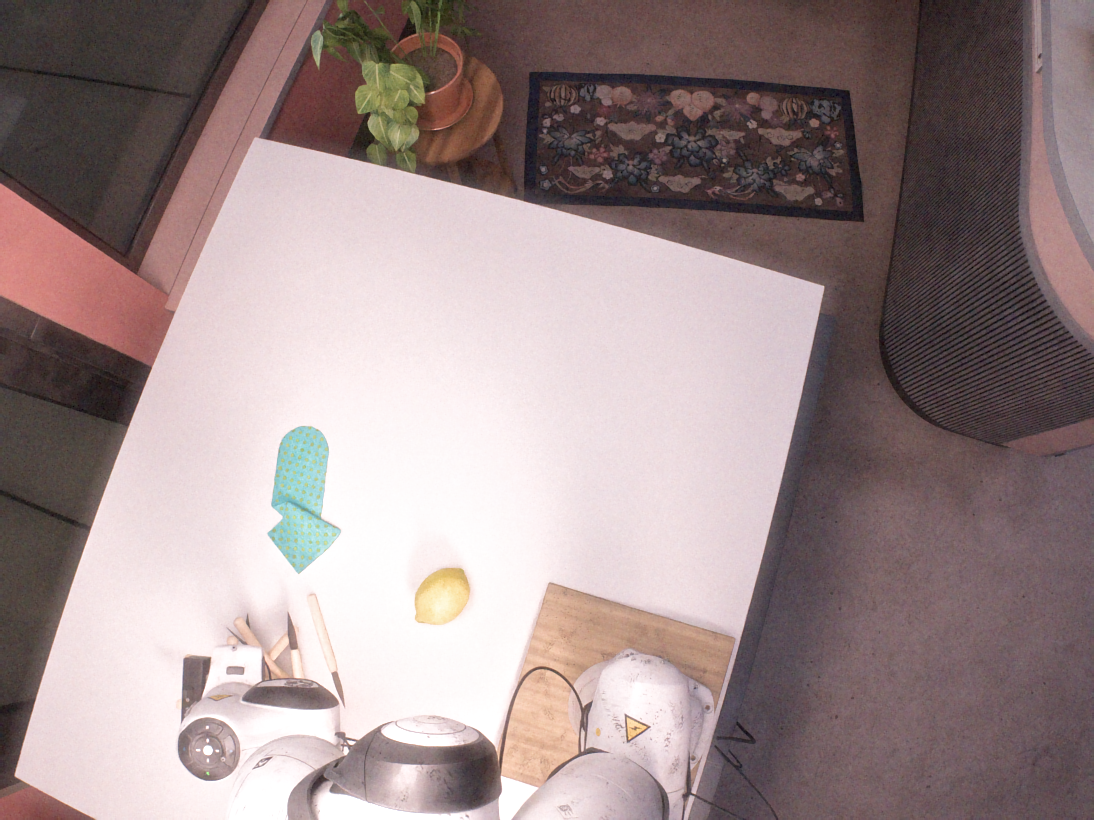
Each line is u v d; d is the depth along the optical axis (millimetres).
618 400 1134
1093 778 1707
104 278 1226
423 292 1183
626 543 1086
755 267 1175
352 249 1204
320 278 1195
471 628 1066
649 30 2253
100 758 1033
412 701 1045
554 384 1143
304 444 1132
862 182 2112
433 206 1217
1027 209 1226
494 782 430
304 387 1155
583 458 1116
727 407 1126
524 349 1157
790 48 2226
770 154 2138
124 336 1328
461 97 1504
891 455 1930
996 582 1843
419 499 1110
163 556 1102
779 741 1778
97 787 1023
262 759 508
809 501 1911
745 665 1043
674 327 1157
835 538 1887
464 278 1186
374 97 1234
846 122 2155
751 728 1789
